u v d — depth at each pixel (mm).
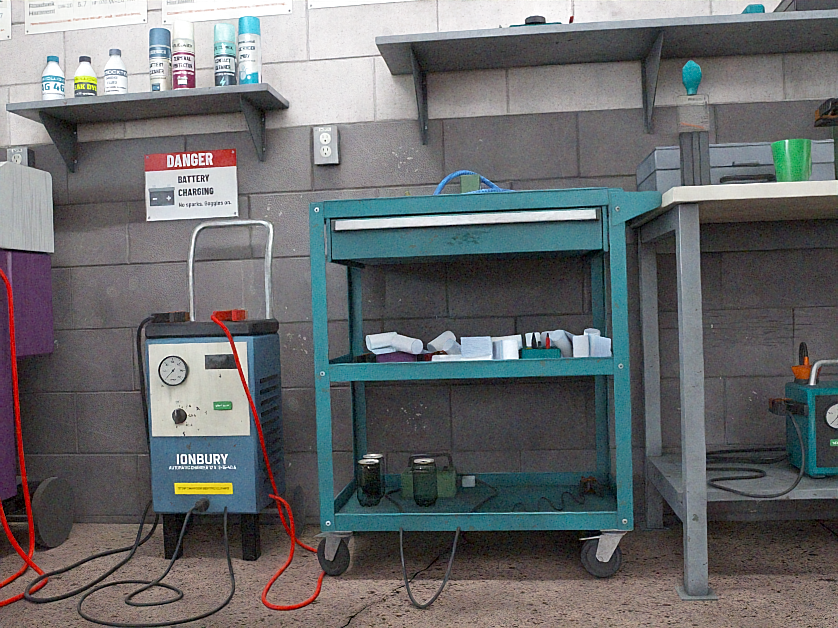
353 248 1933
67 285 2560
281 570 2033
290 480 2490
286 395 2486
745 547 2101
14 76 2568
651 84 2265
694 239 1753
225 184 2492
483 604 1783
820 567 1917
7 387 2170
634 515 2379
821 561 1960
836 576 1850
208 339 2129
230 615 1762
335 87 2453
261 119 2477
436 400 2436
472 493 2272
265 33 2474
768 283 2325
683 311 1758
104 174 2540
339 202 1934
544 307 2397
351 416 2367
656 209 1922
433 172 2427
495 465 2420
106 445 2554
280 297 2484
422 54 2238
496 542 2242
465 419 2430
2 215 2163
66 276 2560
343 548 1981
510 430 2416
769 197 1698
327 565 2014
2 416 2143
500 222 1871
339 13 2448
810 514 2323
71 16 2541
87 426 2561
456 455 2432
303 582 1965
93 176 2544
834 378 2309
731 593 1781
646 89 2348
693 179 1816
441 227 1909
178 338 2143
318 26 2456
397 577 1981
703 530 1761
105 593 1917
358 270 2392
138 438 2542
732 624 1612
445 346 2176
